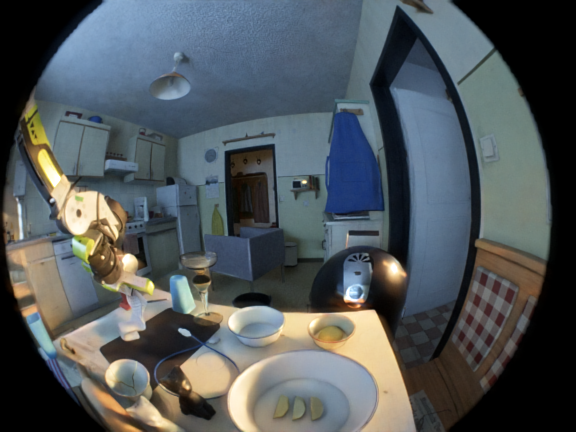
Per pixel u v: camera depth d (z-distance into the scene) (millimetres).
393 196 1194
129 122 2098
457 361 209
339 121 1366
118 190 2080
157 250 2336
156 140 2500
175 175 3529
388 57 717
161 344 274
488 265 232
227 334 356
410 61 1074
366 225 1451
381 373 189
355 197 1399
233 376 226
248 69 1627
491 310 155
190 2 479
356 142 1357
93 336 192
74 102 806
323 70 1657
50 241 627
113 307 1286
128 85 1230
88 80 686
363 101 1335
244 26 928
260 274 1872
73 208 124
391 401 118
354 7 597
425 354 665
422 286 1145
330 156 1419
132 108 1755
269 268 2024
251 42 1167
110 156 1773
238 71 1642
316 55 1384
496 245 203
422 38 286
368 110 1353
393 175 1181
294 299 1897
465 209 1013
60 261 728
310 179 2867
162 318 377
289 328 381
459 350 224
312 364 223
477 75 133
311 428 108
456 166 1006
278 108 2728
